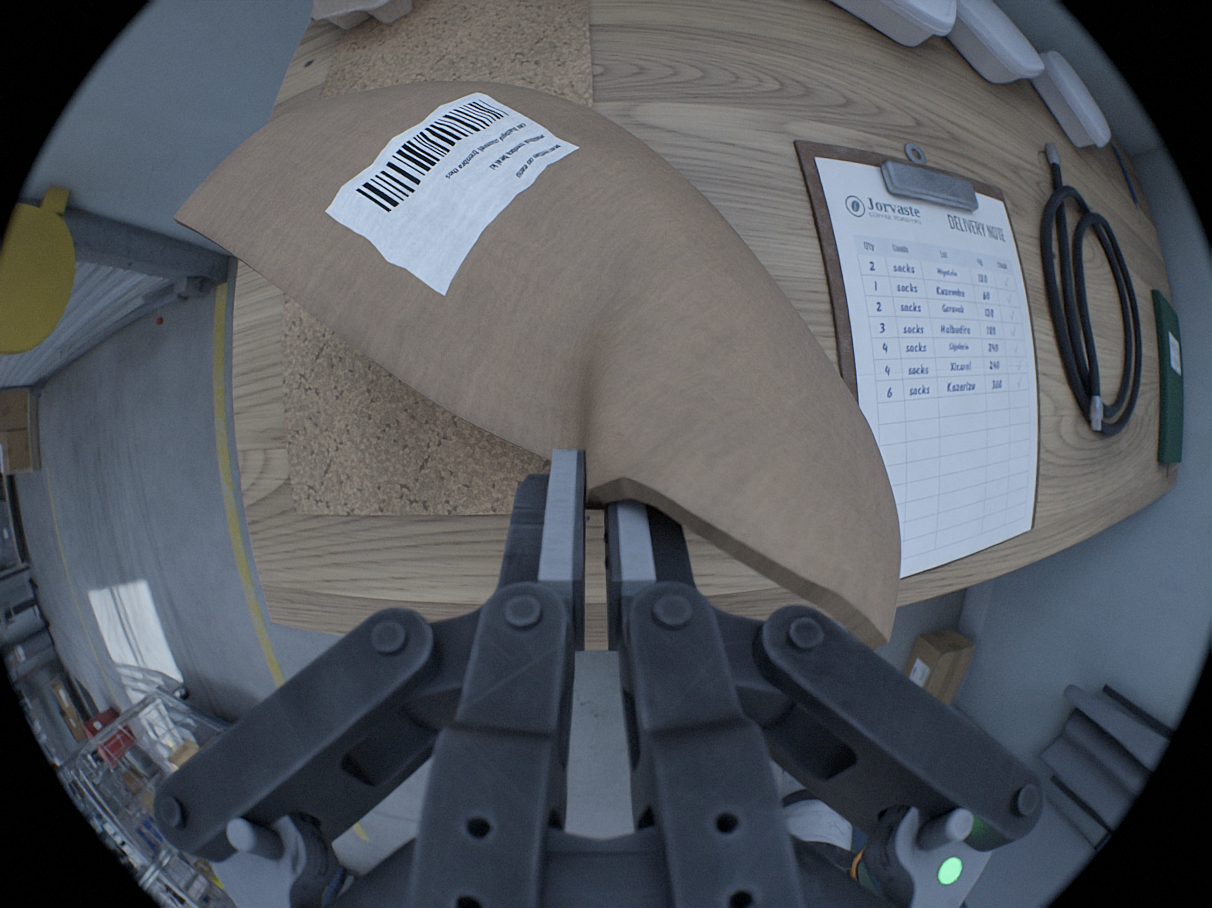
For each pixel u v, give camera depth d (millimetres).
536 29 210
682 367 92
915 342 234
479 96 123
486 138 118
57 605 1124
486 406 118
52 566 1079
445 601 257
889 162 210
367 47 207
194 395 968
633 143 155
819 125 222
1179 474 257
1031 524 251
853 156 221
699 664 51
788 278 236
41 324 238
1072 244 224
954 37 186
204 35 169
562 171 125
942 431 241
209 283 870
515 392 119
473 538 253
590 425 91
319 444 243
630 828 1142
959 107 212
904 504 246
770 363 103
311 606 259
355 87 213
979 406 239
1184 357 218
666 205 134
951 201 213
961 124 215
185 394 967
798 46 212
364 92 114
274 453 246
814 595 57
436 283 114
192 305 934
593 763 1098
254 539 254
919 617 1053
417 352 113
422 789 1124
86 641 1136
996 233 223
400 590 257
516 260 117
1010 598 834
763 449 75
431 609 258
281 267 97
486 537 252
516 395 119
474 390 117
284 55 309
